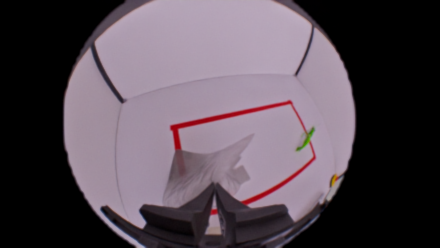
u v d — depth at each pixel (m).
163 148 0.356
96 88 0.239
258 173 0.314
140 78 0.402
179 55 0.376
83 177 0.083
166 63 0.389
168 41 0.307
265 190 0.282
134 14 0.142
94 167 0.170
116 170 0.295
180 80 0.491
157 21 0.218
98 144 0.233
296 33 0.287
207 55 0.409
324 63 0.274
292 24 0.238
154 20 0.209
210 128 0.396
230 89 0.490
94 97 0.231
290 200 0.242
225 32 0.323
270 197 0.265
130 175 0.296
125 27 0.172
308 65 0.436
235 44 0.380
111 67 0.281
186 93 0.476
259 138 0.376
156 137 0.375
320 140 0.353
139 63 0.339
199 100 0.456
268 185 0.290
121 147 0.346
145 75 0.401
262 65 0.506
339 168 0.172
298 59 0.468
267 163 0.329
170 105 0.445
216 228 0.216
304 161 0.315
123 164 0.313
